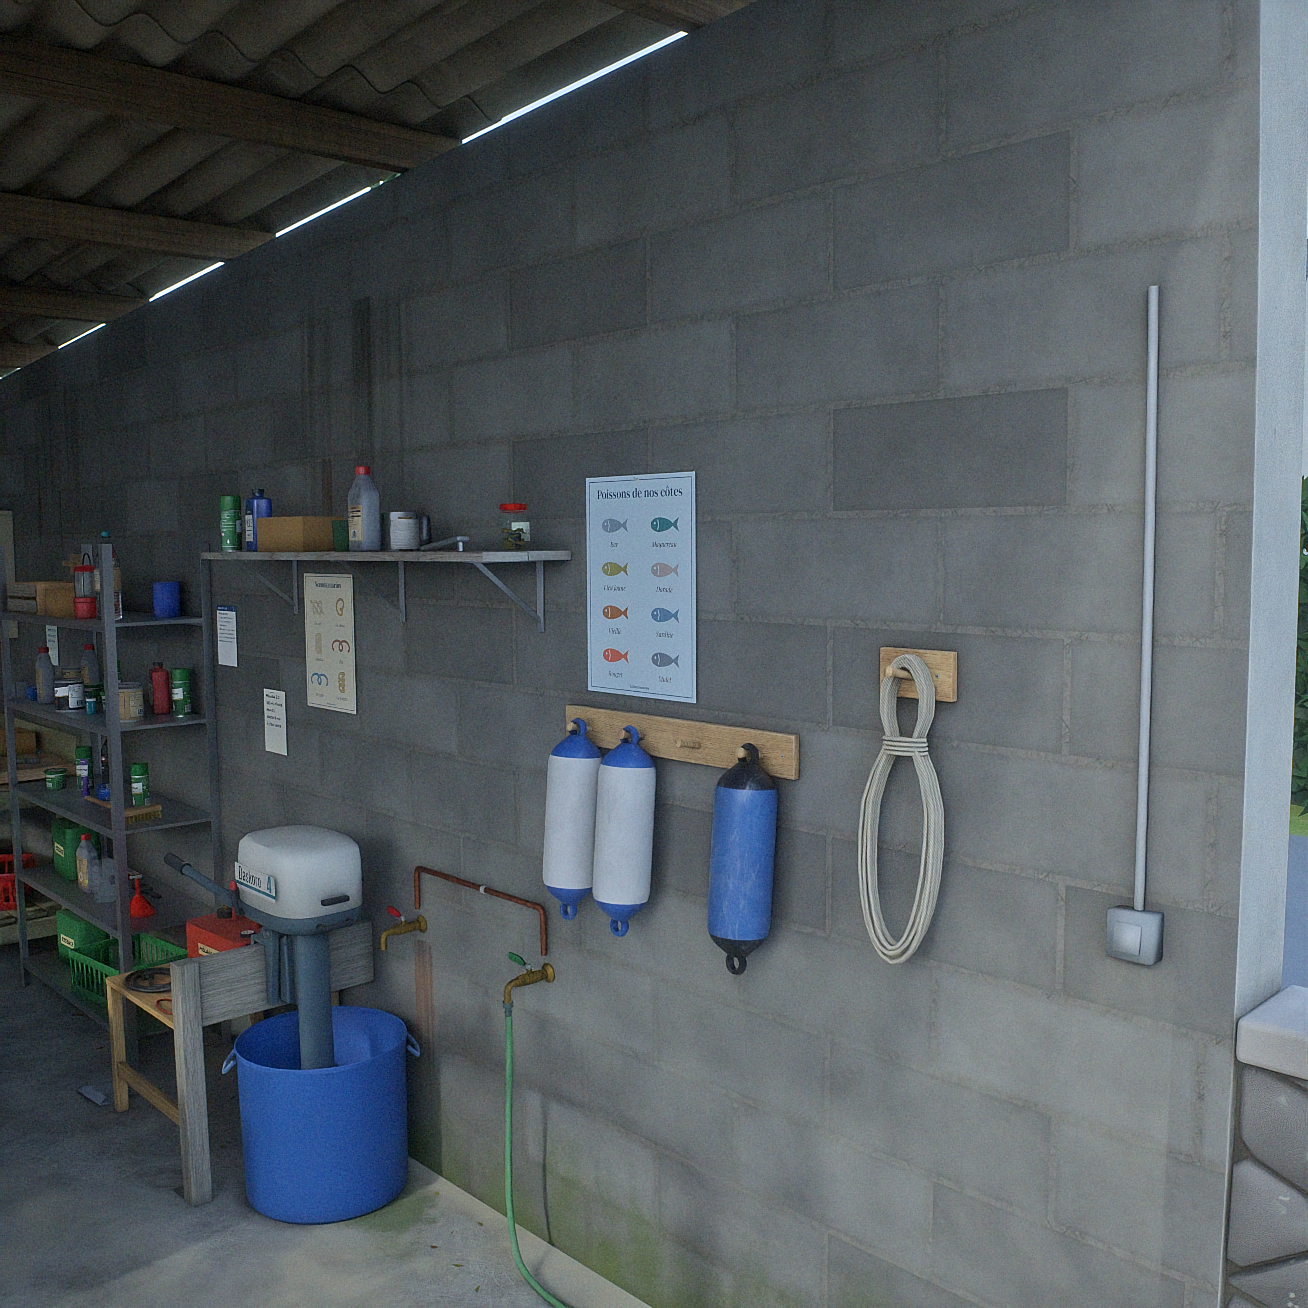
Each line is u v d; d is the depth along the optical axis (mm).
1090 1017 2149
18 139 3500
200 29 2807
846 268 2413
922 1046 2409
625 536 2911
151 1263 3223
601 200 2899
